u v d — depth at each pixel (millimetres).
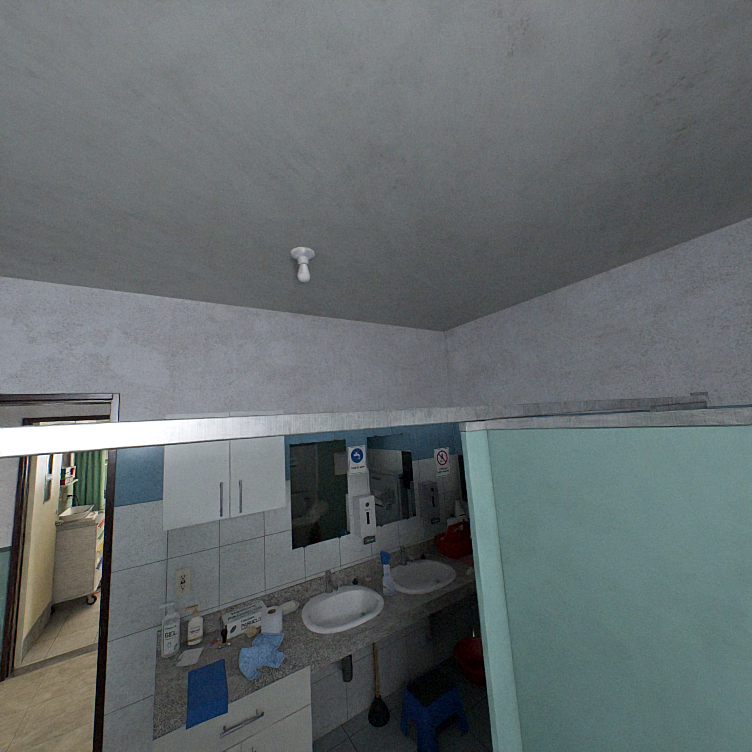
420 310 2470
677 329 1693
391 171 1069
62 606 3801
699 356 1621
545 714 615
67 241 1329
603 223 1456
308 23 661
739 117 950
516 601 671
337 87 790
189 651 1613
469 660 2530
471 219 1361
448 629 2626
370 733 2006
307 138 925
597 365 2005
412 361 2868
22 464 2905
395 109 856
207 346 2007
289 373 2257
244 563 1929
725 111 927
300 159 997
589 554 558
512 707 656
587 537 561
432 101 841
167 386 1863
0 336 1537
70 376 1647
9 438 331
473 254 1660
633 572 505
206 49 694
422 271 1814
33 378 1574
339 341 2507
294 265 1651
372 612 1829
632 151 1052
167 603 1646
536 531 638
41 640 3173
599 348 1998
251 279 1774
